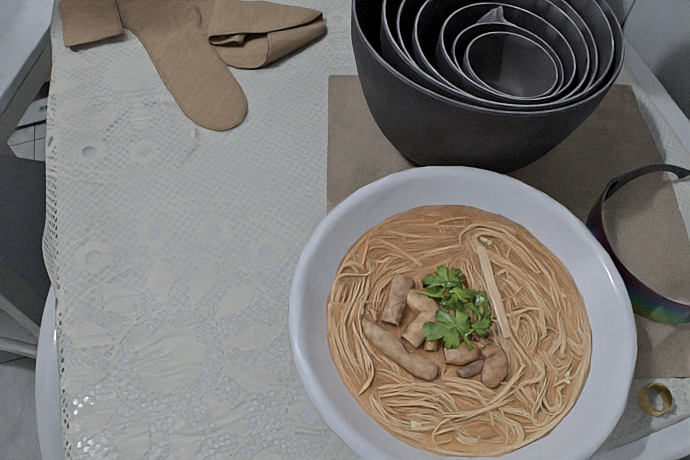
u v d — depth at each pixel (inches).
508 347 13.07
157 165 17.87
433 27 17.44
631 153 18.23
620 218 16.98
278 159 18.04
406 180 14.61
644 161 18.05
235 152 18.17
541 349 13.11
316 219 16.91
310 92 19.49
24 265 39.25
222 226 16.76
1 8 29.16
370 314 13.40
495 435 12.32
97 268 15.93
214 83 19.55
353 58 20.38
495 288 13.70
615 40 15.00
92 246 16.28
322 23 20.98
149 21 21.18
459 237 14.48
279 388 14.37
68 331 14.92
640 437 13.72
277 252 16.34
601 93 13.54
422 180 14.71
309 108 19.12
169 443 13.63
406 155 16.73
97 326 15.03
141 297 15.61
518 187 14.59
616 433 13.78
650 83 20.07
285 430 13.86
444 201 14.96
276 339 15.05
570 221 14.15
